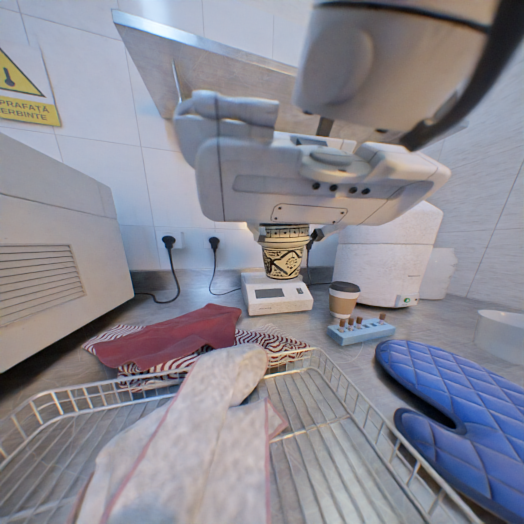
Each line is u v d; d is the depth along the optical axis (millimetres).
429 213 340
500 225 460
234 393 159
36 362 216
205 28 416
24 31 350
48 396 169
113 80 402
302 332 299
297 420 149
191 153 97
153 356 168
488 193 478
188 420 130
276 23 446
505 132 446
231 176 102
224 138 86
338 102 63
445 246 577
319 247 679
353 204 136
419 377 176
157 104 394
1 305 177
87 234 293
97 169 440
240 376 172
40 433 136
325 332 300
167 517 87
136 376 157
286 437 136
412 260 368
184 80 335
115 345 239
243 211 133
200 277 569
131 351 226
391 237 365
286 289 400
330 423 146
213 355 179
